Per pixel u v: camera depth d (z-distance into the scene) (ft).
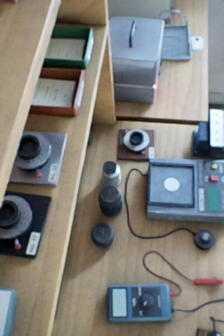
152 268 3.208
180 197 3.320
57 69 2.535
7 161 1.129
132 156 3.741
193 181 3.369
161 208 3.278
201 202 3.284
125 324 3.000
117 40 3.668
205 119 3.947
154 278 3.165
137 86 3.855
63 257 2.006
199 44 4.468
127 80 3.795
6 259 2.001
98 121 3.954
